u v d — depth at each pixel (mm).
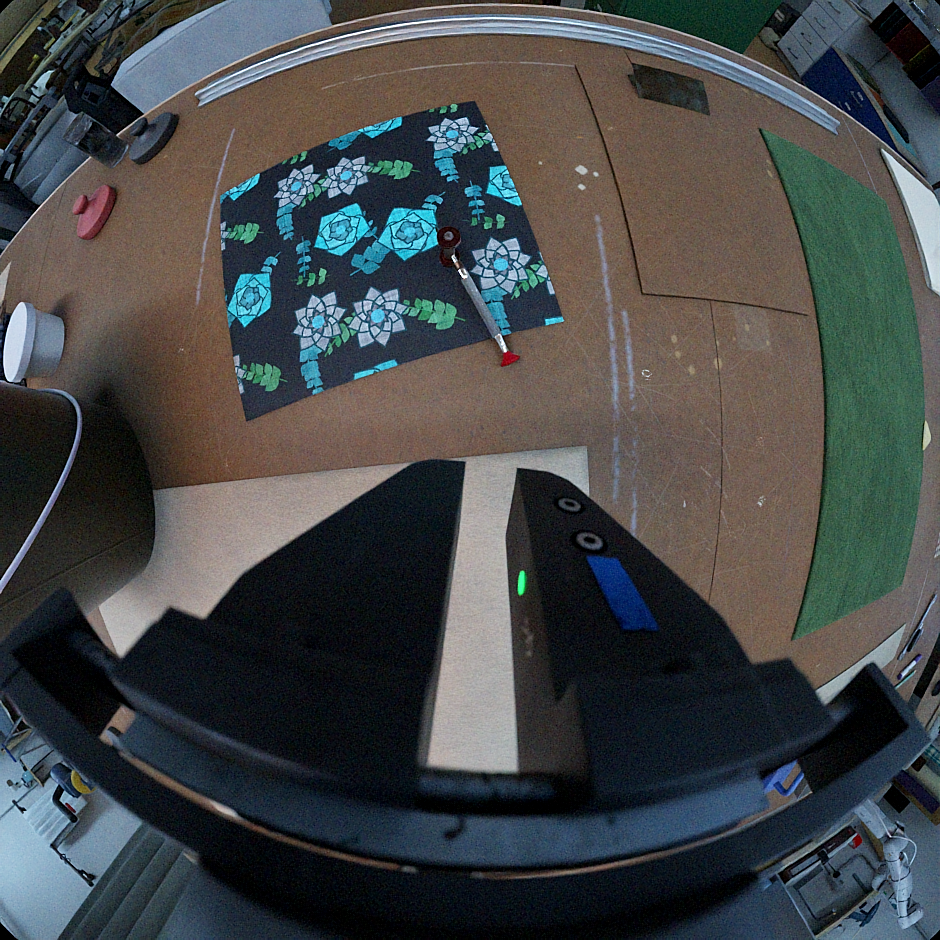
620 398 261
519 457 267
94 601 194
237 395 265
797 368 252
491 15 195
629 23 191
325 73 216
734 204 228
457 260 228
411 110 227
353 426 267
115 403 267
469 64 216
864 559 273
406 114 228
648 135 222
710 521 272
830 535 269
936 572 280
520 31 200
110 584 216
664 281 244
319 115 226
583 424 264
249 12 352
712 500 269
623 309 252
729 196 227
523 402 263
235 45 464
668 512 271
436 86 222
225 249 245
